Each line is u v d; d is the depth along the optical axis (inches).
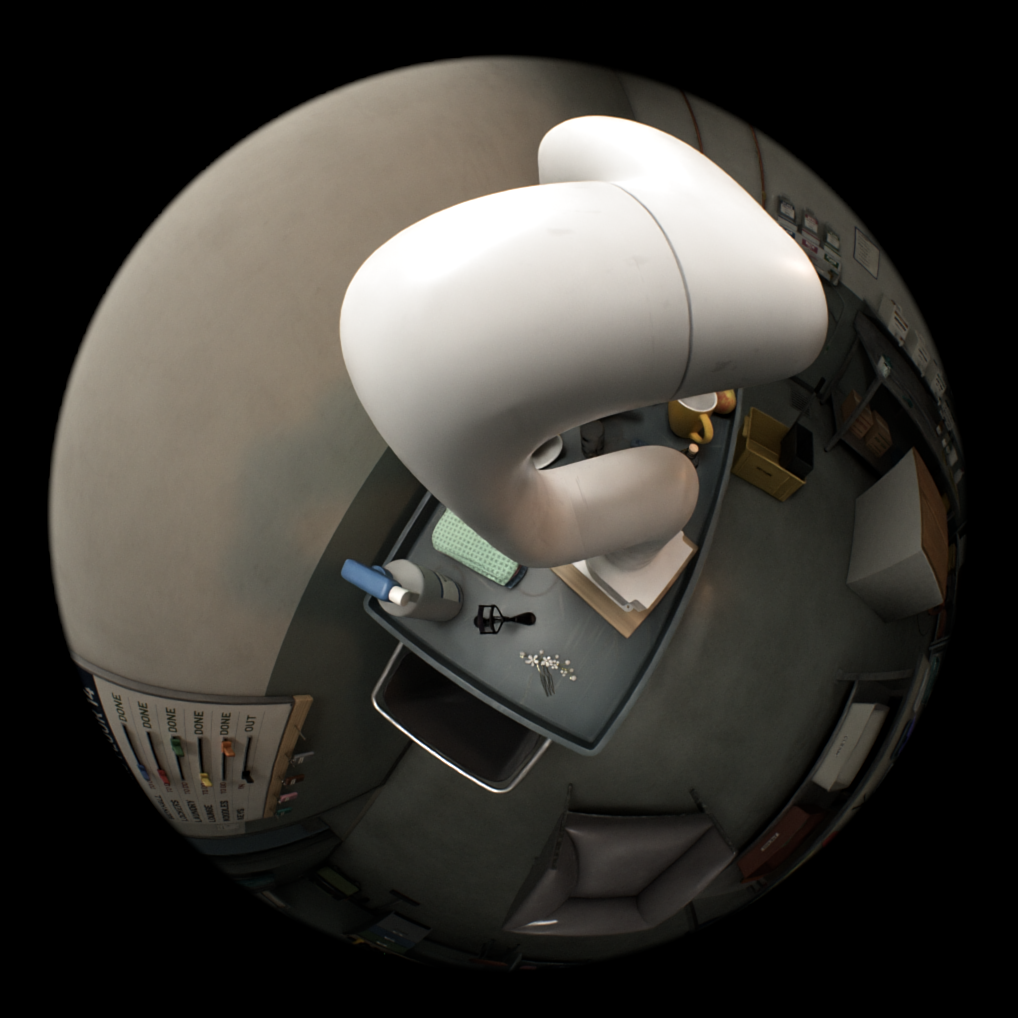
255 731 14.35
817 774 15.69
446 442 2.98
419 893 28.92
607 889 16.05
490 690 18.05
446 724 23.87
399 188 9.26
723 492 17.47
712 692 42.17
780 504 49.87
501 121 7.70
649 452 9.05
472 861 35.73
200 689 10.08
